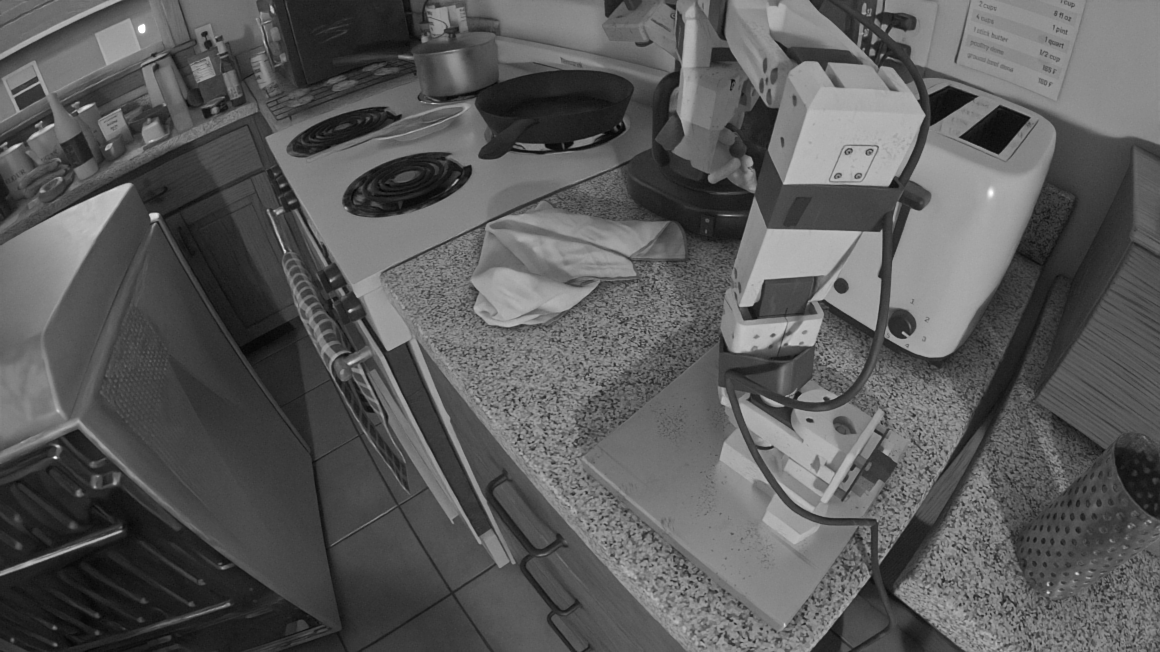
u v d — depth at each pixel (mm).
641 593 297
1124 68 326
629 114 861
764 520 299
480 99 814
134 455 544
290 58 1200
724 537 296
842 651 946
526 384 419
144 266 735
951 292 338
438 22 1140
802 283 262
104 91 1320
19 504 451
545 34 1103
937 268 336
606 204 627
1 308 490
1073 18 346
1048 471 305
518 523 663
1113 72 338
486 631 1056
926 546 288
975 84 480
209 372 900
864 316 412
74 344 493
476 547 1220
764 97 200
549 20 1065
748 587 270
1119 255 263
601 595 461
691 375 396
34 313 467
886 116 164
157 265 790
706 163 384
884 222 205
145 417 607
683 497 319
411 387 694
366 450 1456
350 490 1351
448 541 1233
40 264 576
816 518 269
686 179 572
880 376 397
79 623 629
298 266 839
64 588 564
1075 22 346
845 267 407
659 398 381
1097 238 400
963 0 438
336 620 1007
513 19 1169
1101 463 206
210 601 759
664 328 458
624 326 463
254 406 1092
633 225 554
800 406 241
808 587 265
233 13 1523
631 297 493
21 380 411
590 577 455
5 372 403
